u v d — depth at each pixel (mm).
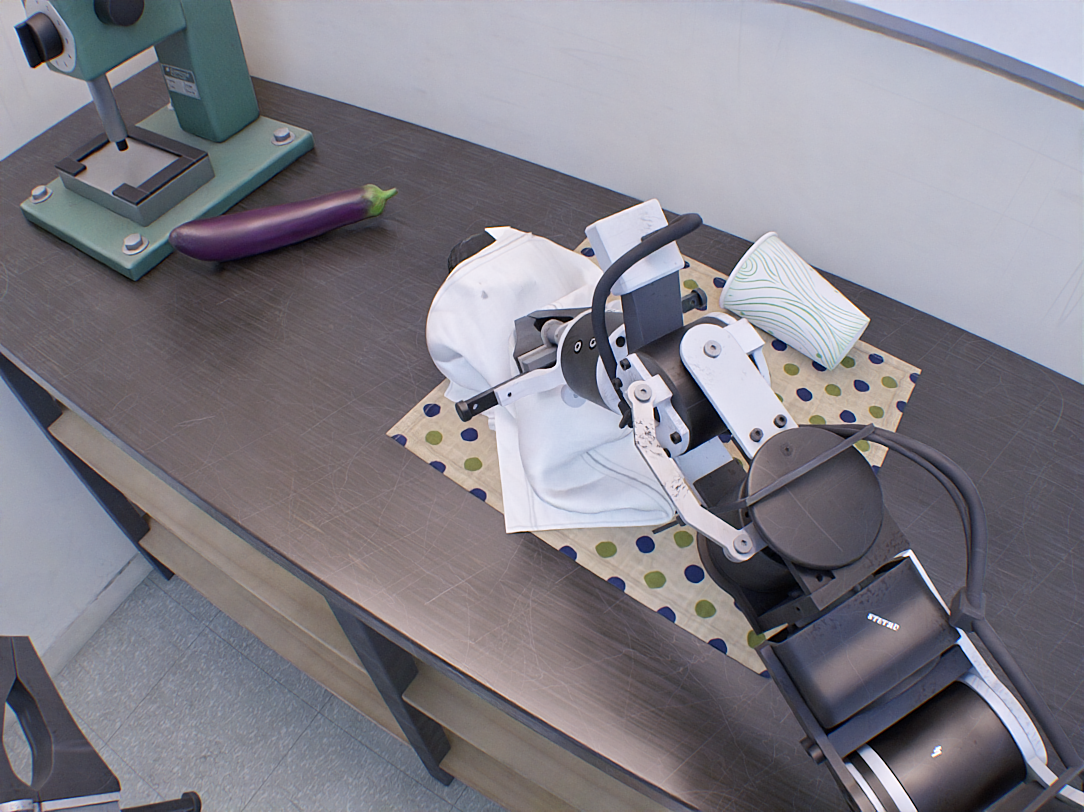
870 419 596
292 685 1346
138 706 1306
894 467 567
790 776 427
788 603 324
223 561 937
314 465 572
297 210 708
